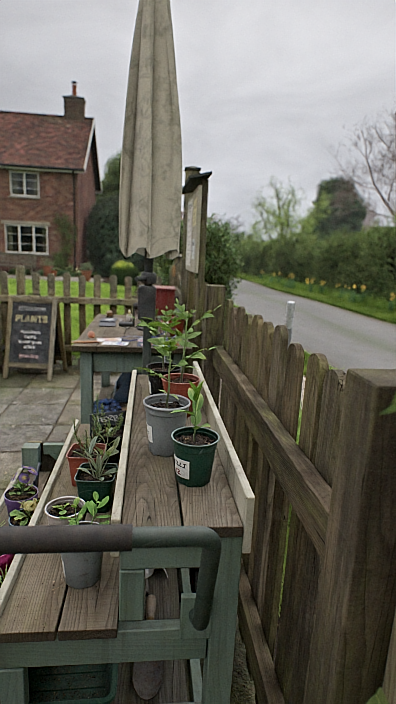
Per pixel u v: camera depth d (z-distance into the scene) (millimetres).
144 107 1667
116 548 525
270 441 1019
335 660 566
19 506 1212
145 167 1694
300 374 979
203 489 793
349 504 537
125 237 1811
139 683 1035
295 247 21514
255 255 28970
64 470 1205
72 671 1066
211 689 762
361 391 514
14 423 3244
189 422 1104
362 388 511
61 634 703
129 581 707
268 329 1211
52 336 4282
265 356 1226
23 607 743
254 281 22527
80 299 4651
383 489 508
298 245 21137
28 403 3667
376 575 534
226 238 5322
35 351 4294
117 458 1255
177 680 1060
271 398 1158
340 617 554
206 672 761
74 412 3515
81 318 4734
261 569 1228
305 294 15593
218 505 745
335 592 570
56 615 730
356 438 523
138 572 705
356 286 14518
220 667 753
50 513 901
